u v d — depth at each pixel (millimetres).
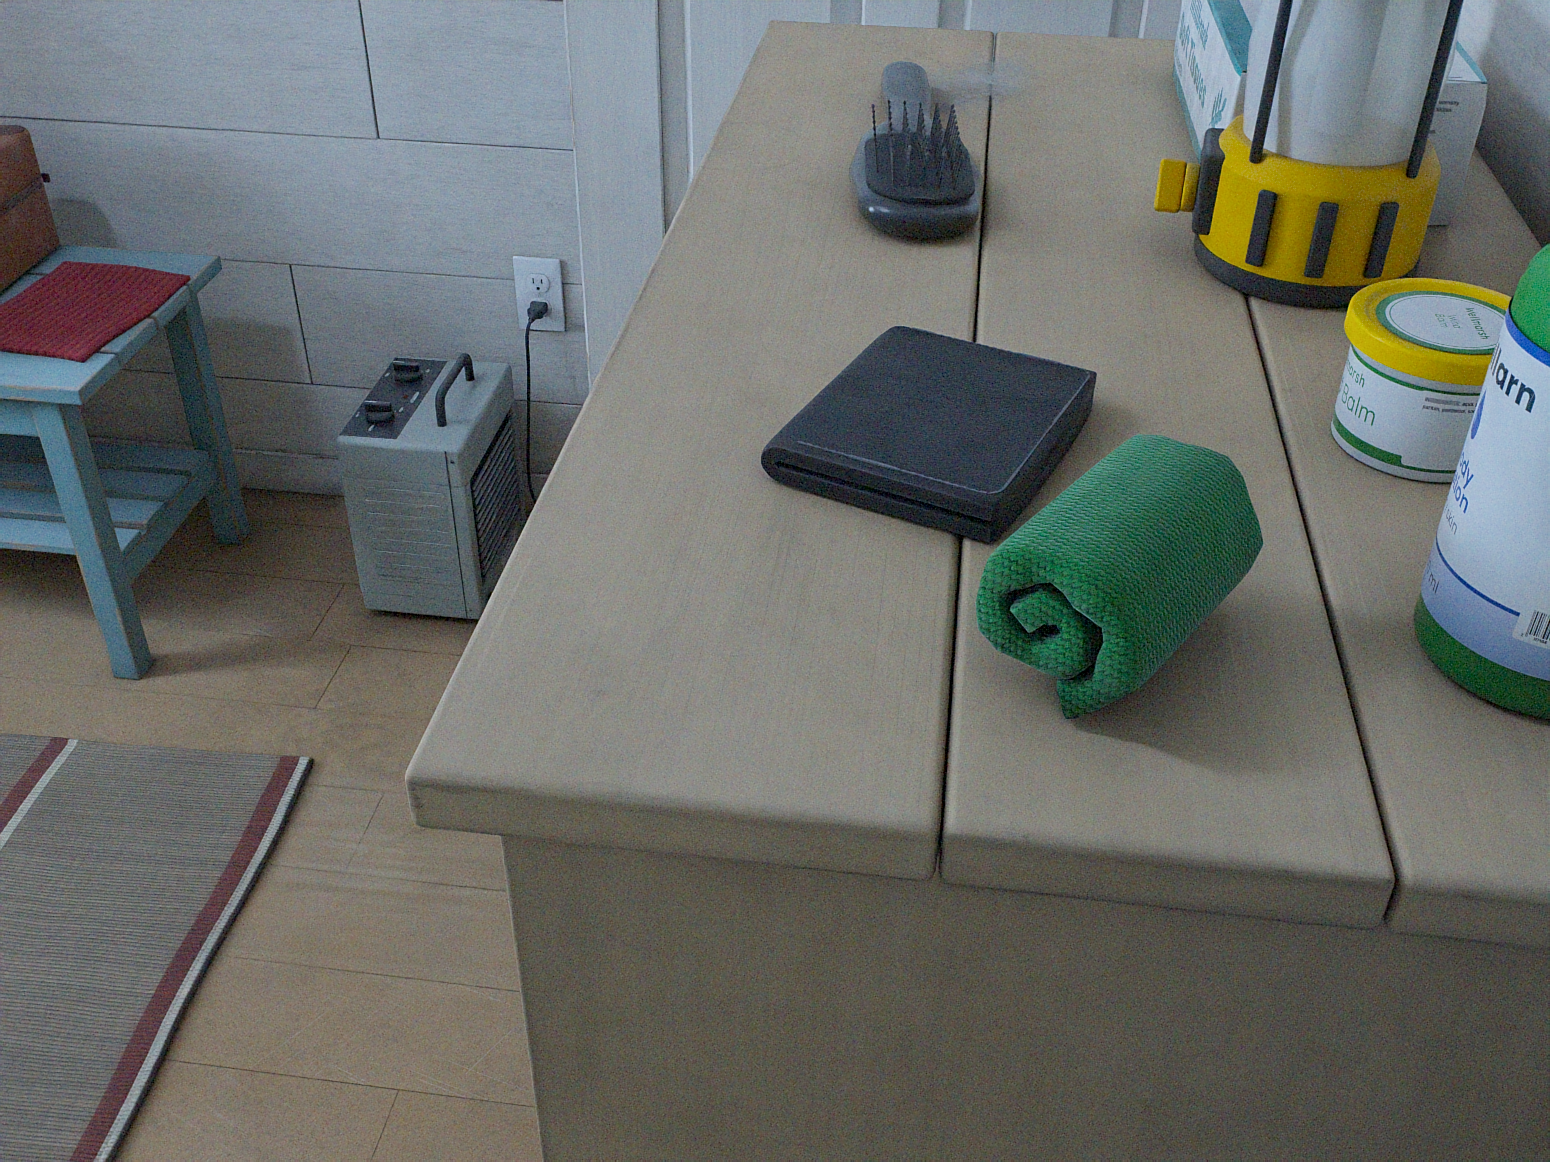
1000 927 455
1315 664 475
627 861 461
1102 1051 481
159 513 2132
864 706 457
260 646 2165
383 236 2213
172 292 2029
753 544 526
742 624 489
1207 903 417
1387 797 428
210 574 2305
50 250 2121
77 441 1898
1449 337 546
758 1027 497
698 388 615
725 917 469
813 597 501
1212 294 691
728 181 796
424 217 2186
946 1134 516
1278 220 663
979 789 429
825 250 726
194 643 2169
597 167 1914
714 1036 503
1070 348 647
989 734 448
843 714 454
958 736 447
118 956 1702
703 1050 508
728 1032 501
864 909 459
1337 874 405
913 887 450
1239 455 577
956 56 971
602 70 1844
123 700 2068
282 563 2330
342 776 1951
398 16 2024
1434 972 441
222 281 2293
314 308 2298
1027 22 1815
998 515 521
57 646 2161
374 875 1814
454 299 2256
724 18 1812
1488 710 458
